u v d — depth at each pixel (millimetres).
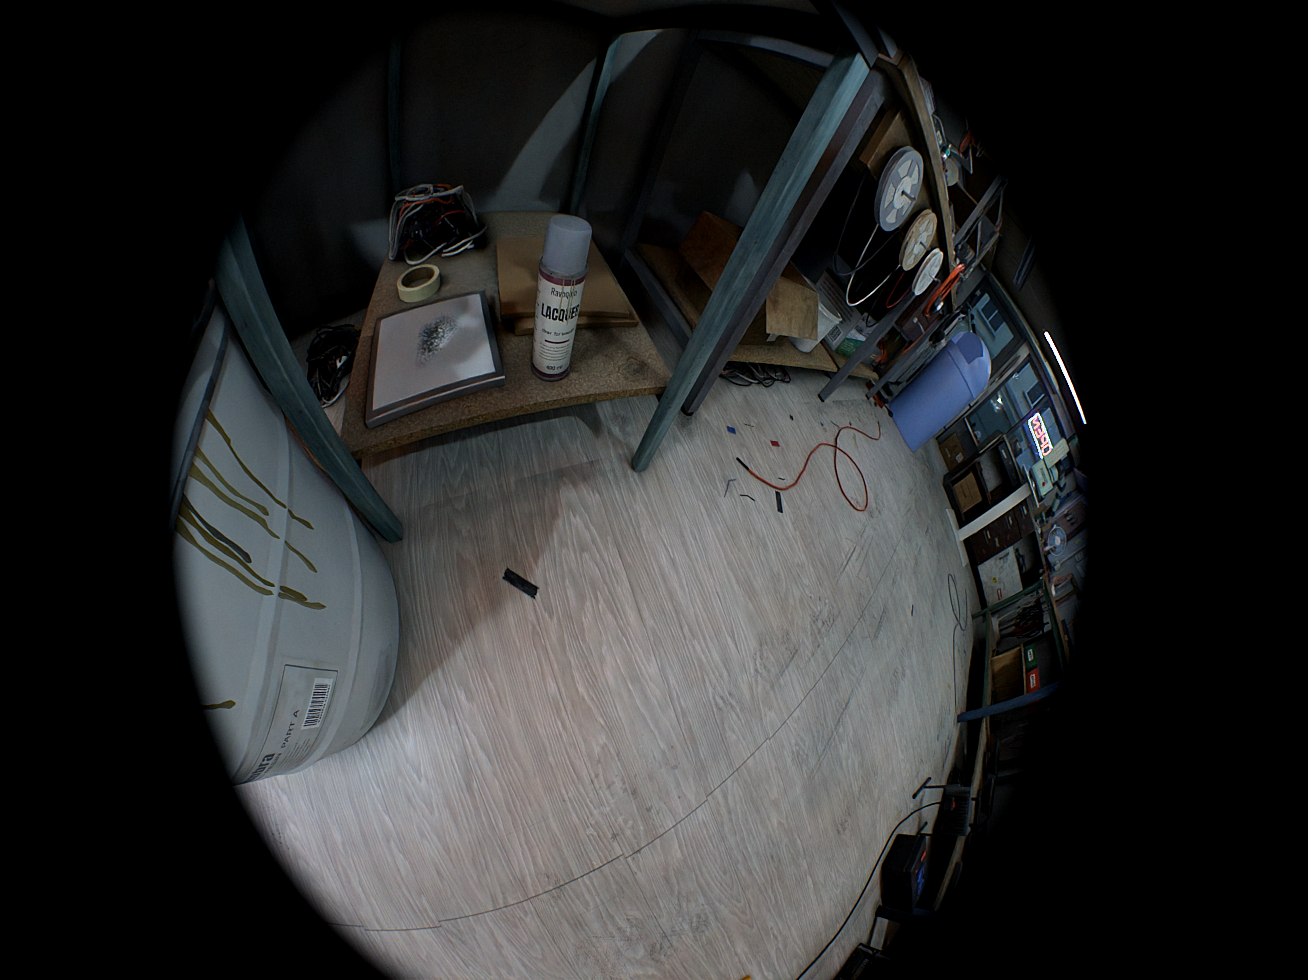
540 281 315
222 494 65
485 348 399
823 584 750
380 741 301
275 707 97
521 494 567
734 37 254
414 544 454
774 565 710
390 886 183
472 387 371
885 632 782
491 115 410
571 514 587
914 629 869
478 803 325
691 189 808
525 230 623
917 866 288
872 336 899
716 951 268
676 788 432
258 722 74
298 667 136
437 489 509
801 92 376
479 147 468
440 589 445
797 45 178
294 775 180
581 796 385
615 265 961
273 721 92
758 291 499
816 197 326
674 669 528
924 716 704
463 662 414
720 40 281
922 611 950
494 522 527
